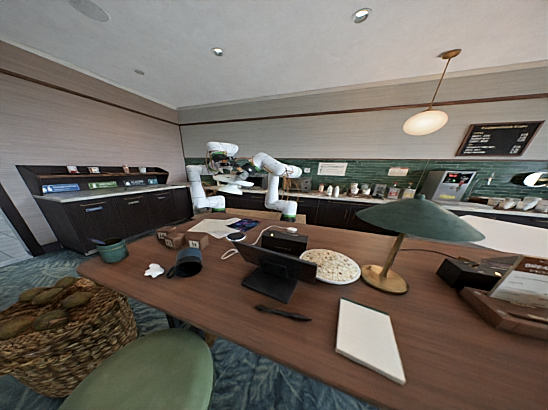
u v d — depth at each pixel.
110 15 1.146
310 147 2.438
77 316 0.663
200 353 0.460
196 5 1.057
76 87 1.803
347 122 2.168
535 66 1.508
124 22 1.199
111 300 0.745
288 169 1.002
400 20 1.122
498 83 1.624
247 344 0.317
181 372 0.411
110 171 2.211
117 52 1.524
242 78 1.910
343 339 0.320
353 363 0.291
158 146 2.789
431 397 0.249
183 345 0.473
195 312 0.383
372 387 0.259
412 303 0.427
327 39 1.303
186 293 0.439
